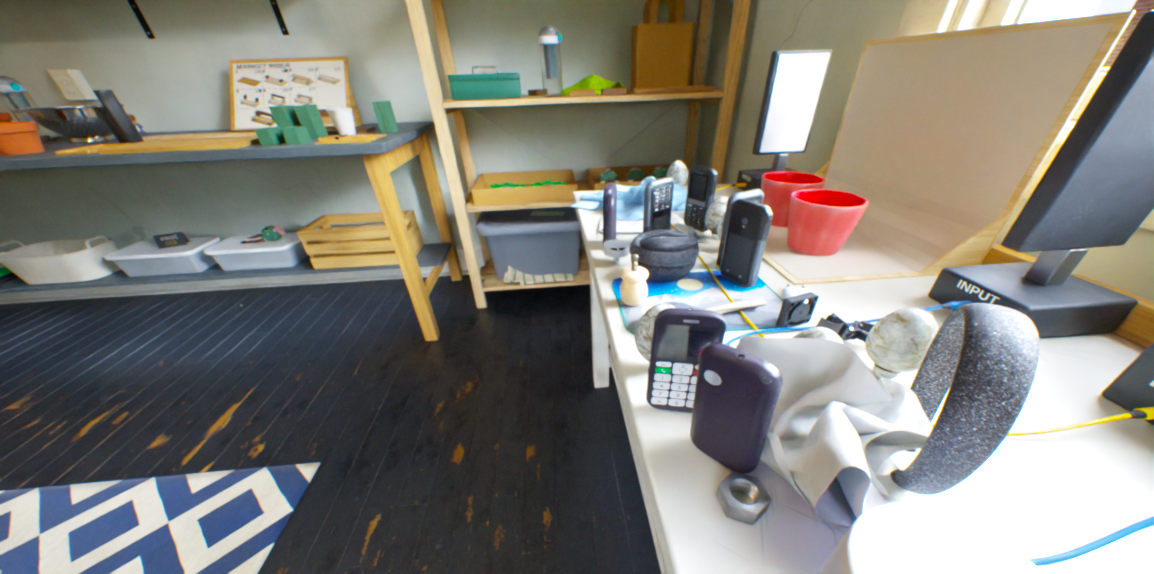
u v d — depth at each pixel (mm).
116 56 1573
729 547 261
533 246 1796
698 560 255
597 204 948
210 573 894
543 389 1395
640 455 342
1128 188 392
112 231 1953
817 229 614
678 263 547
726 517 279
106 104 1258
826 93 1044
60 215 1889
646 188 635
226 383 1473
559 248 1815
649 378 347
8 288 1704
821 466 236
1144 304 425
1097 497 283
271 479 1103
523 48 1679
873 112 744
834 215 591
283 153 1186
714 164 1607
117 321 1891
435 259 1844
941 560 154
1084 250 432
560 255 1840
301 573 893
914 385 329
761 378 246
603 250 707
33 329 1849
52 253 1836
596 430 1227
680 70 1595
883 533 164
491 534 957
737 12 1323
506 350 1600
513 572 882
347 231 1699
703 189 730
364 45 1624
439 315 1852
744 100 1474
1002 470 304
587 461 1130
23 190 1814
